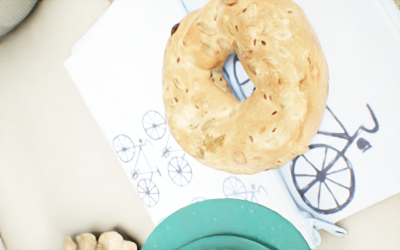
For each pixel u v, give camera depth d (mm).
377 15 213
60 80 364
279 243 82
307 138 223
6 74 402
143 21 285
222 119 239
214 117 242
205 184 289
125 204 353
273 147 224
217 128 239
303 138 222
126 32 295
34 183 413
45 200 409
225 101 241
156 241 85
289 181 262
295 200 263
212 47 236
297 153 225
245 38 221
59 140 380
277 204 255
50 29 358
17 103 402
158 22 279
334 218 251
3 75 404
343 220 257
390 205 241
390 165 228
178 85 244
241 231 81
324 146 246
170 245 83
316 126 223
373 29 215
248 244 77
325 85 221
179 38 245
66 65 329
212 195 287
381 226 246
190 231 82
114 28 298
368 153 233
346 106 233
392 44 212
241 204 83
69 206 392
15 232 448
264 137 225
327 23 227
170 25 273
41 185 408
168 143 297
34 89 384
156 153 303
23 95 394
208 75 246
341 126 238
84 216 384
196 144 240
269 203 259
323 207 253
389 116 222
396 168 227
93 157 362
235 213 82
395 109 220
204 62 240
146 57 292
